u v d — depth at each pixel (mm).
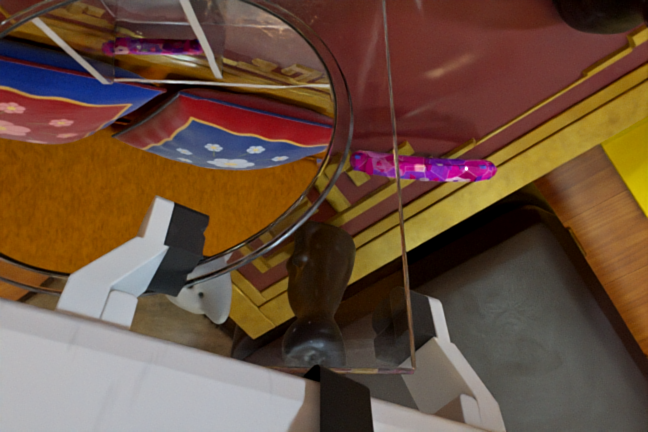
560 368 684
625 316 1200
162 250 127
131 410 91
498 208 664
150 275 133
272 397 105
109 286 112
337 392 113
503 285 621
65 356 91
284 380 110
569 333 657
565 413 725
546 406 718
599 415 728
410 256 698
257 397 104
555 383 697
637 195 1034
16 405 83
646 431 746
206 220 141
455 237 684
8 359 86
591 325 654
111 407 89
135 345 99
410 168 321
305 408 108
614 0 237
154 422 91
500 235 611
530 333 655
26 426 82
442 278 628
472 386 150
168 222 134
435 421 124
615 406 720
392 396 707
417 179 326
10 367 86
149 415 92
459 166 322
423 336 157
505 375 689
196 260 133
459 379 151
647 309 1190
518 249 603
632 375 702
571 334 658
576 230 1087
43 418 84
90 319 106
